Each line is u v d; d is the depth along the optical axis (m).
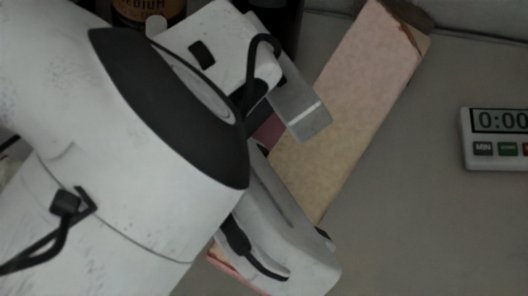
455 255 0.987
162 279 0.564
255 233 0.690
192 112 0.547
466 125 1.048
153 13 1.038
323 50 1.115
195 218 0.553
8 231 0.554
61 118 0.548
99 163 0.539
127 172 0.537
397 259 0.980
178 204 0.544
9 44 0.557
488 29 1.147
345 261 0.975
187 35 0.692
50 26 0.574
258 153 0.784
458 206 1.018
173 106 0.544
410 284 0.967
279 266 0.688
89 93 0.549
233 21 0.686
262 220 0.690
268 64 0.666
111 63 0.562
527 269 0.984
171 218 0.546
